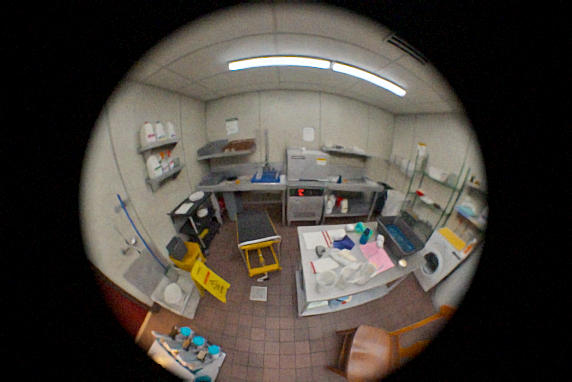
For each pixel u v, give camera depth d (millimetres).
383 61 478
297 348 682
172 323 653
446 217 936
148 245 905
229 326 859
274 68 1037
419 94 660
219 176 2307
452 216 816
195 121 1734
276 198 3027
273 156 2554
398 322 636
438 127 846
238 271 1601
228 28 289
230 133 2270
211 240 1917
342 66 772
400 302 853
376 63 553
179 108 1207
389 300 947
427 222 1320
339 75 1052
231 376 350
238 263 1731
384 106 1636
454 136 603
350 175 2680
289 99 1954
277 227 2530
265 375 409
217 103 1899
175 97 1025
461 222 640
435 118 837
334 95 1851
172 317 720
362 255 807
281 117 2152
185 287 1143
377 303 976
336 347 632
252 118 2144
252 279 1504
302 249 922
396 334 357
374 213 2690
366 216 2766
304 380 360
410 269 565
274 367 492
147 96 576
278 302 1215
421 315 549
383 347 338
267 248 2040
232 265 1684
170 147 1238
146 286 689
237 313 1030
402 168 1941
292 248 2042
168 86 755
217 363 405
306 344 717
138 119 597
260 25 315
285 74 1217
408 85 631
